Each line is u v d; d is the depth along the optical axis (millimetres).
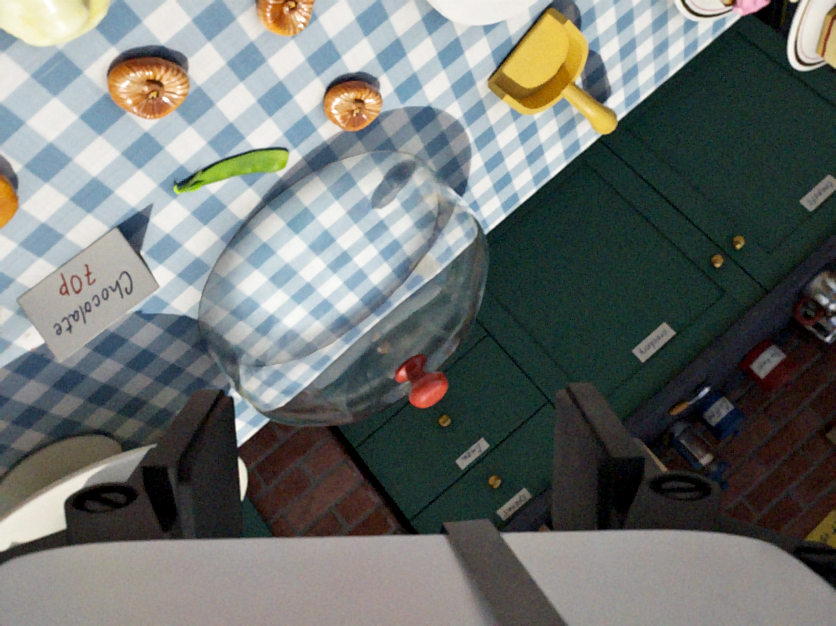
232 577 86
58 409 678
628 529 113
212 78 538
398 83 659
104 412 722
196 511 132
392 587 83
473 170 822
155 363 719
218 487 149
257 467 2199
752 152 2187
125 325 658
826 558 110
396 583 84
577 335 2146
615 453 132
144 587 84
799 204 2109
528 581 81
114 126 516
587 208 2254
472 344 2202
